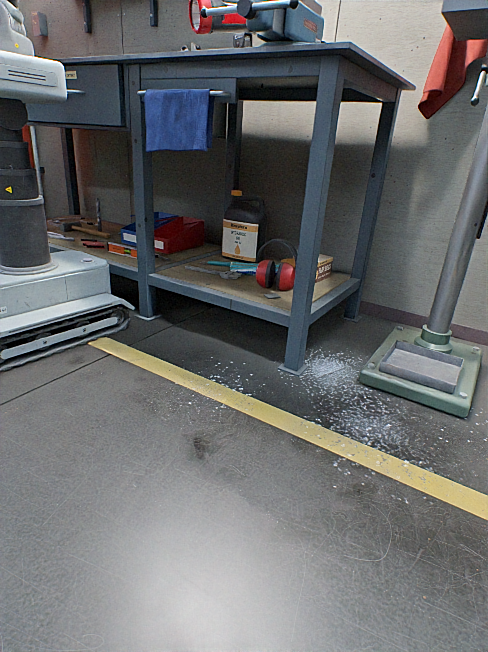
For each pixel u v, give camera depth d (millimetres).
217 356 1415
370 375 1279
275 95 1662
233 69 1134
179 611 645
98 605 646
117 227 2334
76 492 844
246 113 1875
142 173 1427
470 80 1400
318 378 1323
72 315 1345
